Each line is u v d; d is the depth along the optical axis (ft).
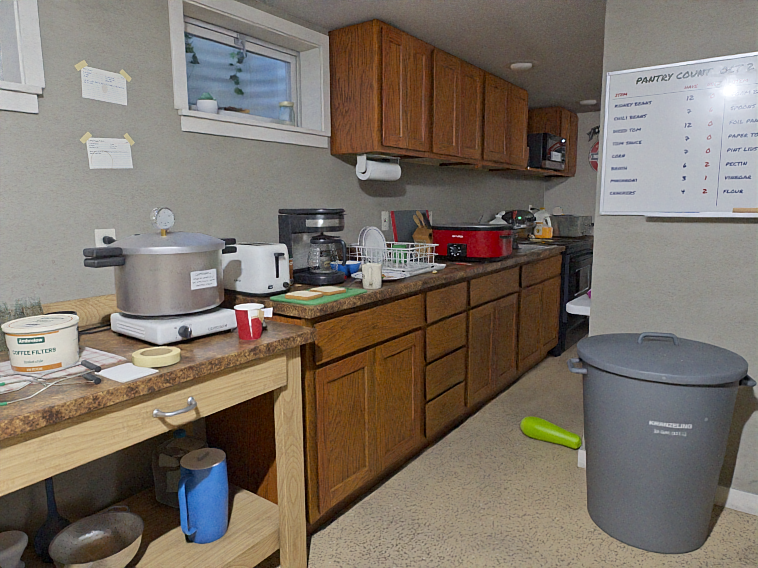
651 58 6.914
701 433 5.725
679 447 5.763
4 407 3.395
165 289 4.767
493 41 9.343
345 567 5.937
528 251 11.826
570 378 12.225
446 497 7.335
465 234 9.644
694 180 6.780
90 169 5.728
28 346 3.995
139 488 6.517
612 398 6.067
